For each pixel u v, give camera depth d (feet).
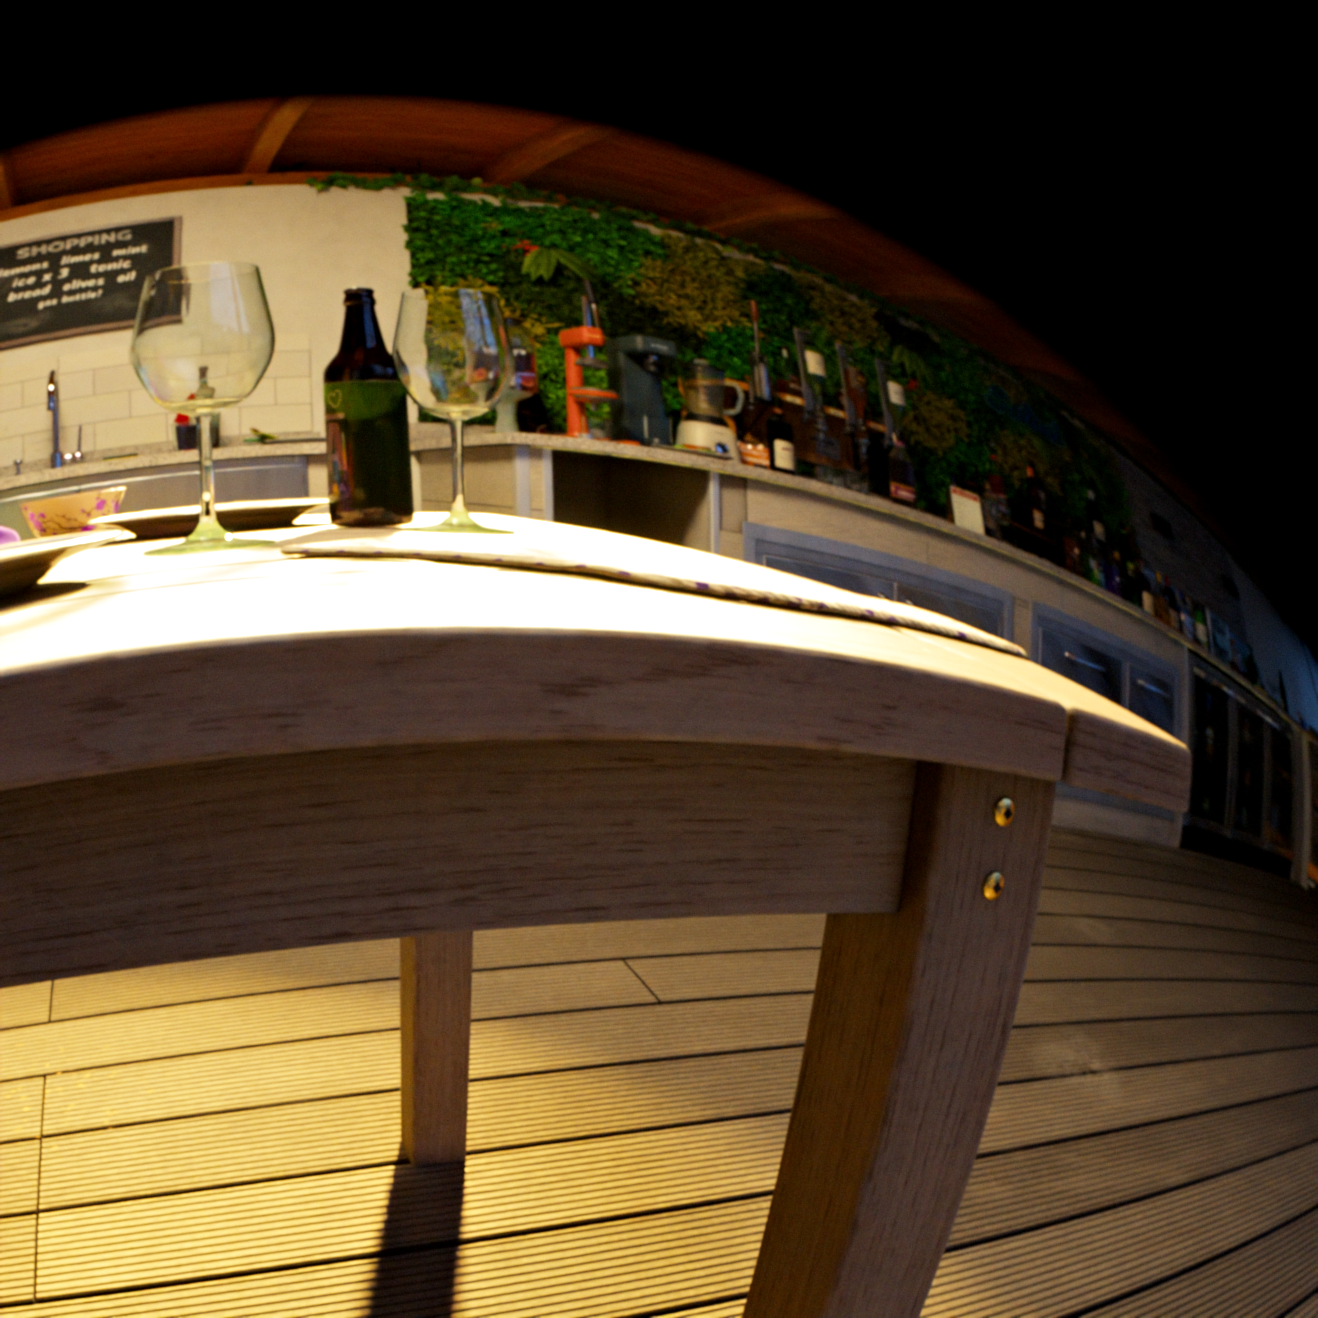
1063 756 0.872
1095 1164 4.262
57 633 0.819
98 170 5.453
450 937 3.784
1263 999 5.996
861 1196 1.358
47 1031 5.332
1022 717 0.827
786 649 0.773
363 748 0.954
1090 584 6.946
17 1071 5.040
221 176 5.940
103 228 5.932
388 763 0.967
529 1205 4.151
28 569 1.195
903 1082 1.249
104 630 0.800
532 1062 4.963
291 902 1.033
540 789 1.007
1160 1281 3.610
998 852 1.070
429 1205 4.167
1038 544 8.685
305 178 6.132
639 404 7.077
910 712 0.816
